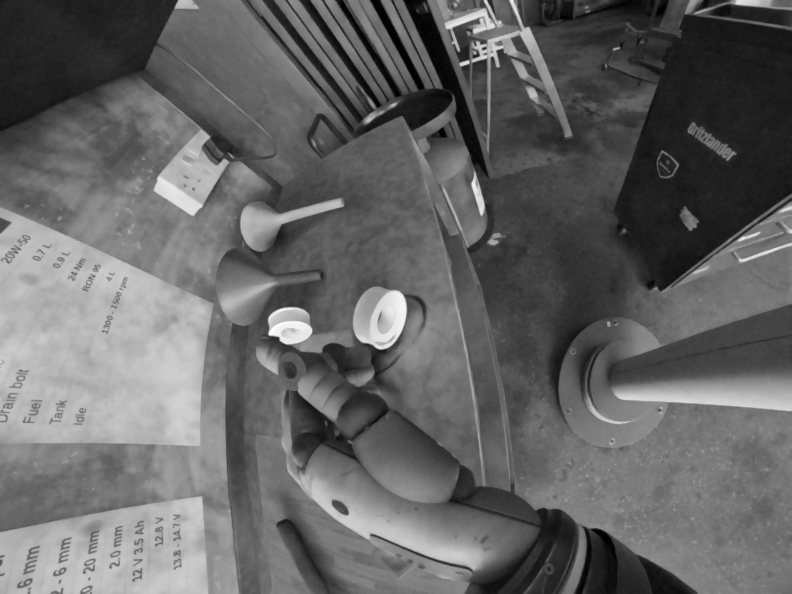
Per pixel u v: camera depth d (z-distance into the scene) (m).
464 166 0.752
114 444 0.119
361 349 0.144
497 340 1.008
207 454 0.210
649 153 0.433
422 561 0.051
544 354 0.886
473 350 0.567
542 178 1.167
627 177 0.592
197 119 0.282
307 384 0.088
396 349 0.216
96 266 0.142
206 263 0.298
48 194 0.097
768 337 0.109
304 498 0.194
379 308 0.190
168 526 0.126
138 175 0.191
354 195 0.337
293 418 0.091
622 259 0.814
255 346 0.321
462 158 0.752
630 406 0.533
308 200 0.403
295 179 0.486
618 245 0.841
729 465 0.320
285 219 0.351
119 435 0.127
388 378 0.209
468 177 0.800
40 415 0.075
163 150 0.225
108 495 0.096
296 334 0.265
